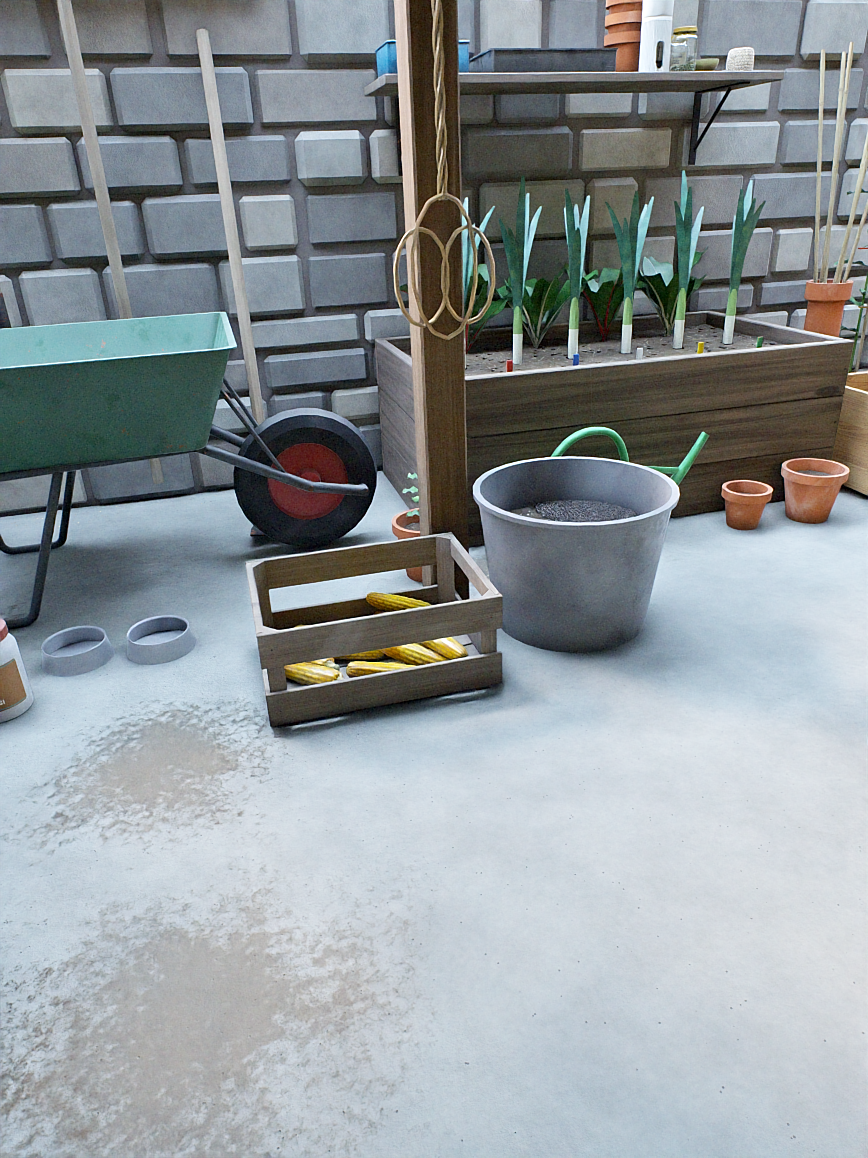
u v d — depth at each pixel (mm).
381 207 2391
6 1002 960
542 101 2380
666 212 2631
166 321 2119
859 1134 792
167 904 1085
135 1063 886
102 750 1397
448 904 1067
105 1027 926
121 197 2211
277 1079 864
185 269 2311
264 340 2457
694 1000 928
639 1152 785
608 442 2102
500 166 2418
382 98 2281
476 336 2432
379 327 2522
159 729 1446
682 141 2548
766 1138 792
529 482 1825
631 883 1087
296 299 2429
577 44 2345
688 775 1280
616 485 1797
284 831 1201
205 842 1187
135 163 2166
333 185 2340
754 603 1789
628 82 2171
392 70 2059
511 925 1033
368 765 1333
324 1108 834
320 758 1354
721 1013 913
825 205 2765
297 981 971
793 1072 849
